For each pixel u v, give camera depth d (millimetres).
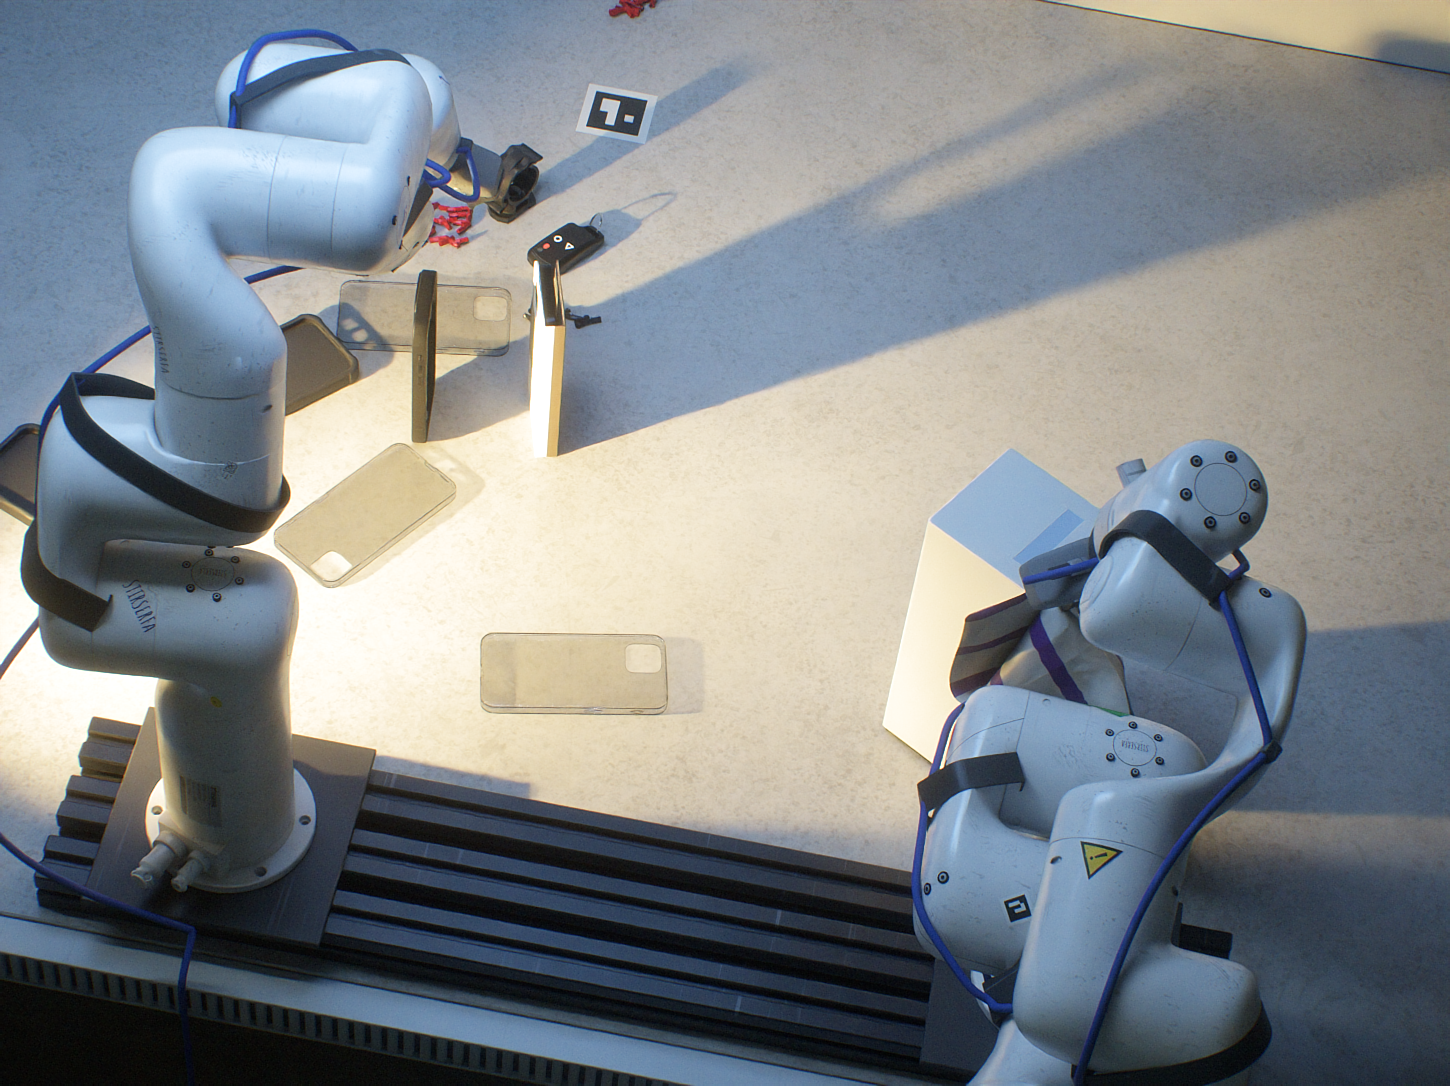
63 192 2778
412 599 2534
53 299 2700
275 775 2235
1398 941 2413
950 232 2840
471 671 2496
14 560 2525
